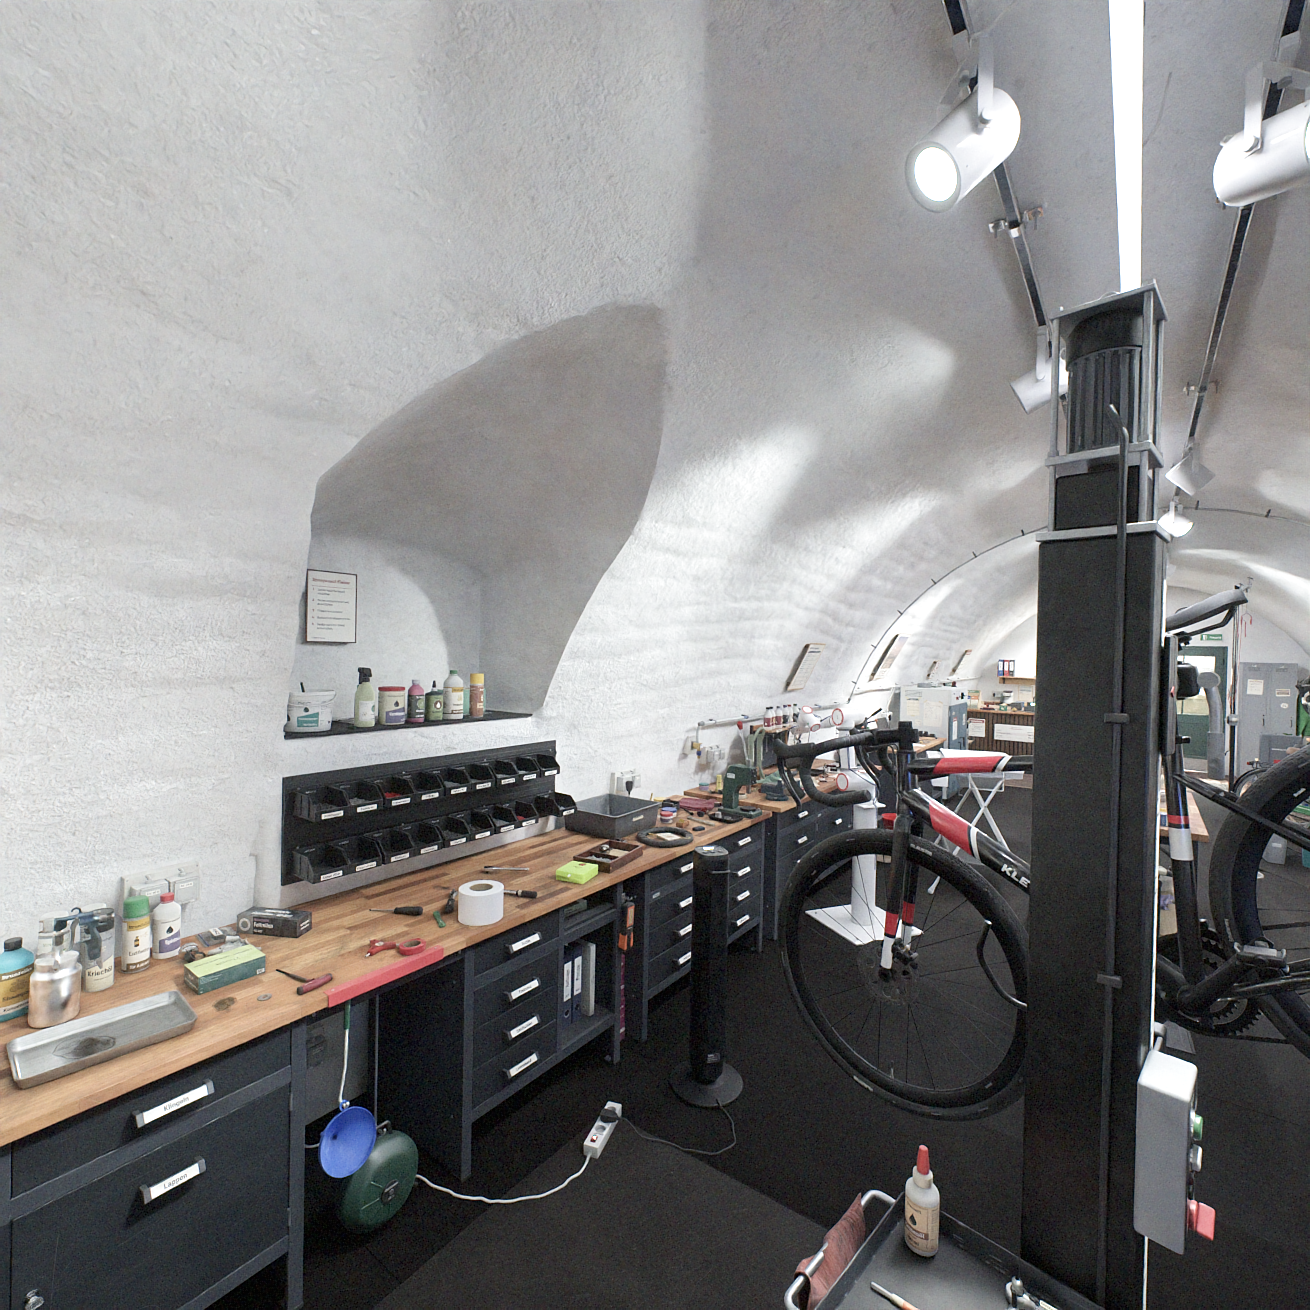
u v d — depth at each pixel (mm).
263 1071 1684
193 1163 1561
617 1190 2174
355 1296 1807
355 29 1116
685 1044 2988
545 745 3376
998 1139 2439
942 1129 2485
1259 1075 2856
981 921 4456
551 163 1441
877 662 7162
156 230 1265
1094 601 821
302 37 1100
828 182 1680
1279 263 2060
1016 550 6688
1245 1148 2426
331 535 2861
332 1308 1773
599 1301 1803
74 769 1841
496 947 2295
